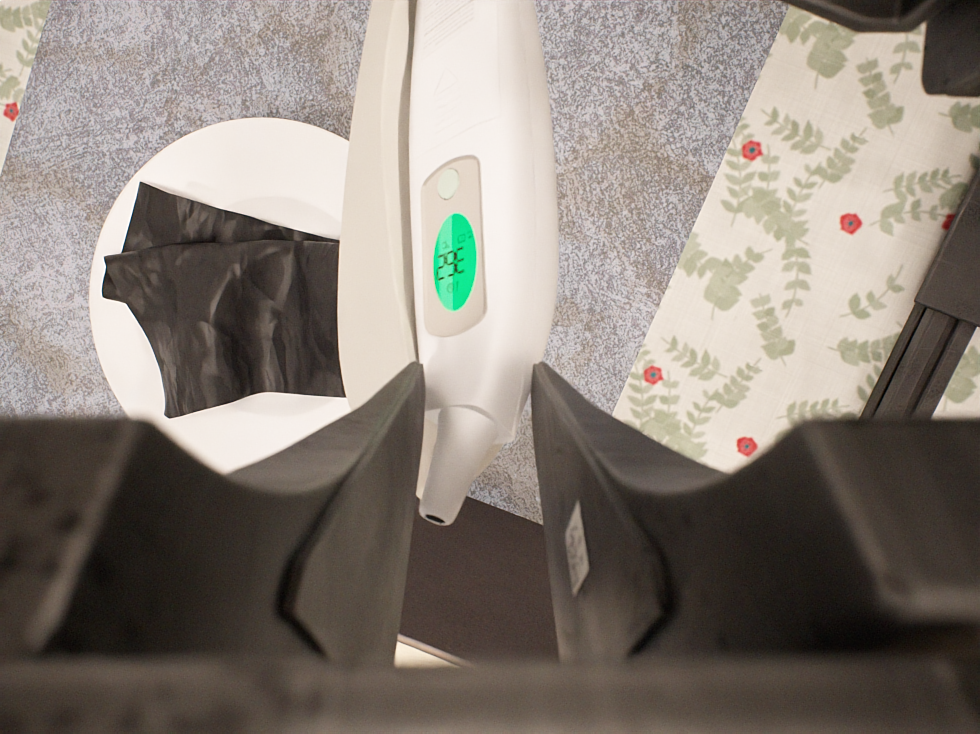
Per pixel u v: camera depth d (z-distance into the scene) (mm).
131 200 475
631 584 65
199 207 480
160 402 494
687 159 471
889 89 453
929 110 451
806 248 468
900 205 458
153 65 511
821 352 473
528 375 148
